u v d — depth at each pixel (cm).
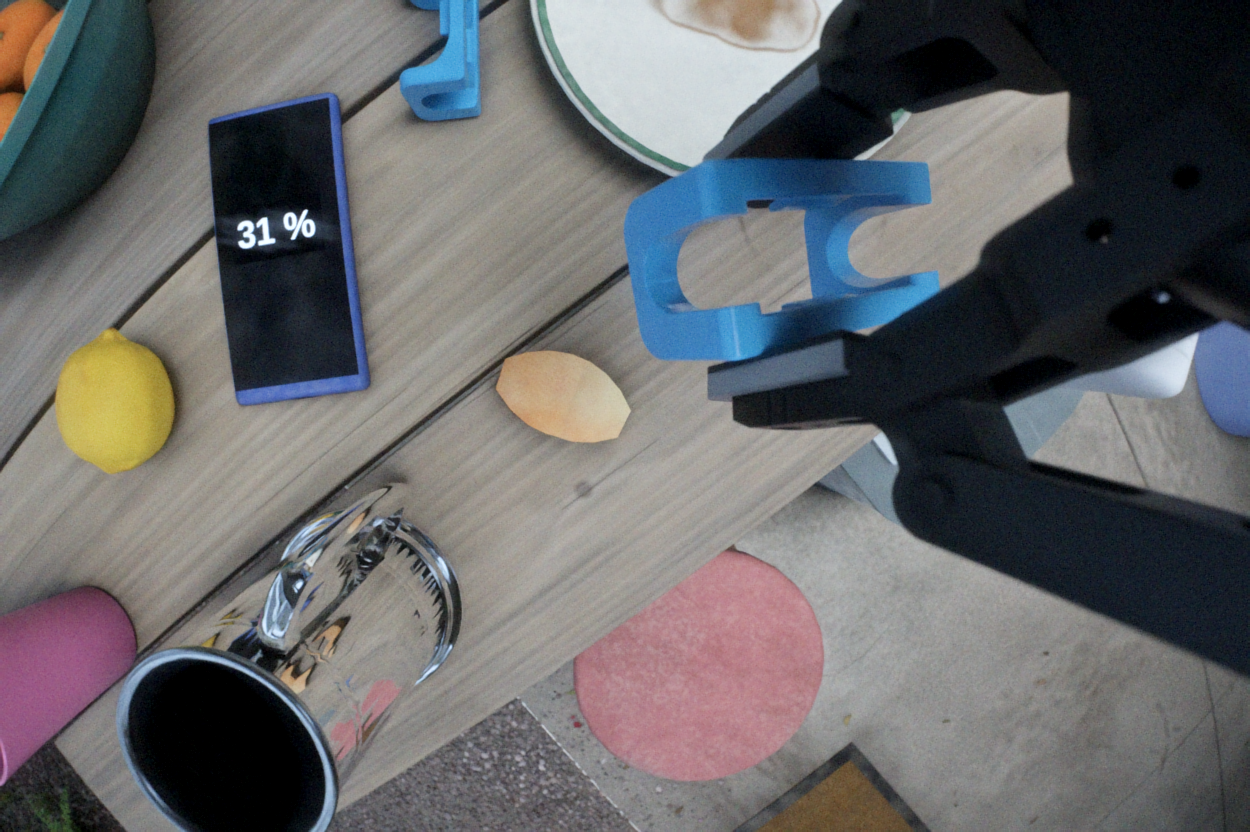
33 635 19.9
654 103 23.2
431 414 26.0
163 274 24.4
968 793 111.3
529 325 25.1
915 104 8.6
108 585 25.8
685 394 25.6
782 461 26.0
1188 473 105.2
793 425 9.4
